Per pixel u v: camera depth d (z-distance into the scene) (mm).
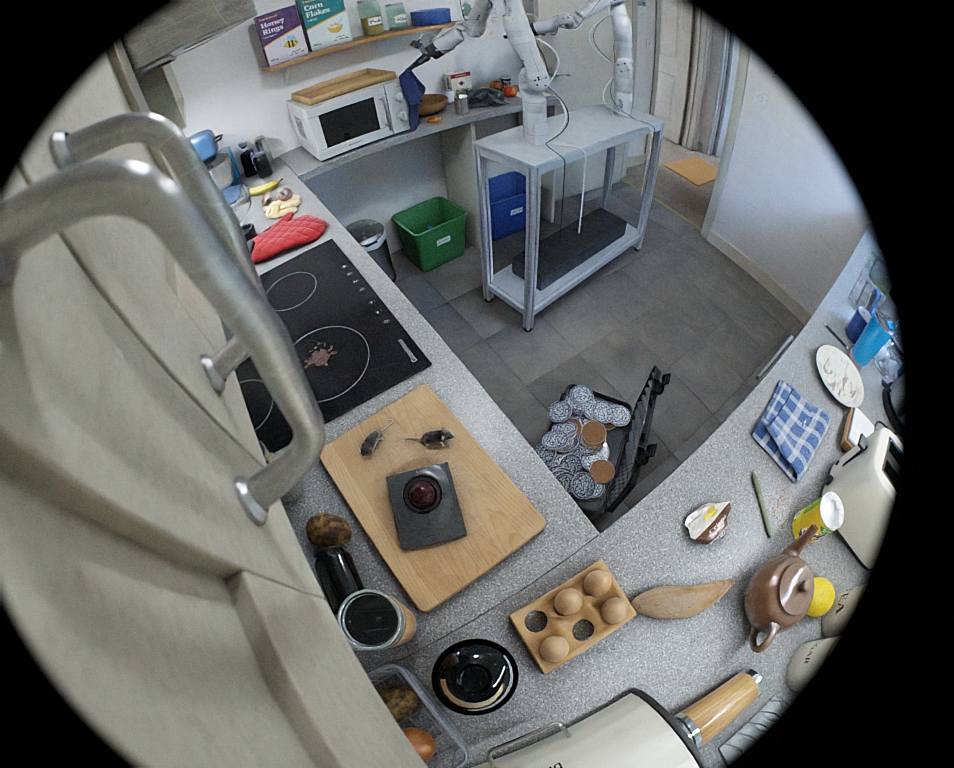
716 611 527
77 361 70
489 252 1932
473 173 2001
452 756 474
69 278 75
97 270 95
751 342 1852
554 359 1958
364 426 798
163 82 599
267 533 147
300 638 113
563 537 656
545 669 514
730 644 486
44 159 66
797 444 629
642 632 541
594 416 1565
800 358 758
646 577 591
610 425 1576
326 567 615
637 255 2303
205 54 1128
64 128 81
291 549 164
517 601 610
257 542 131
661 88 2899
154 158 275
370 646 451
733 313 1977
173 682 55
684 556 595
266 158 1505
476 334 2100
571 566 627
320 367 913
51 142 69
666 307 2052
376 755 94
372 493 723
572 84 1948
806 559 520
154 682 50
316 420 128
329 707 95
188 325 182
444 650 528
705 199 2635
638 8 1690
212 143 1277
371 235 2068
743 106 1438
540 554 647
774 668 428
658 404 1750
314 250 1165
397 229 2327
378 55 1534
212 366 178
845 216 1218
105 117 152
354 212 2200
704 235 2337
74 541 53
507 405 1858
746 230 1986
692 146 3114
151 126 91
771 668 431
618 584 595
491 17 1554
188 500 98
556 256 1992
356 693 120
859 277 877
